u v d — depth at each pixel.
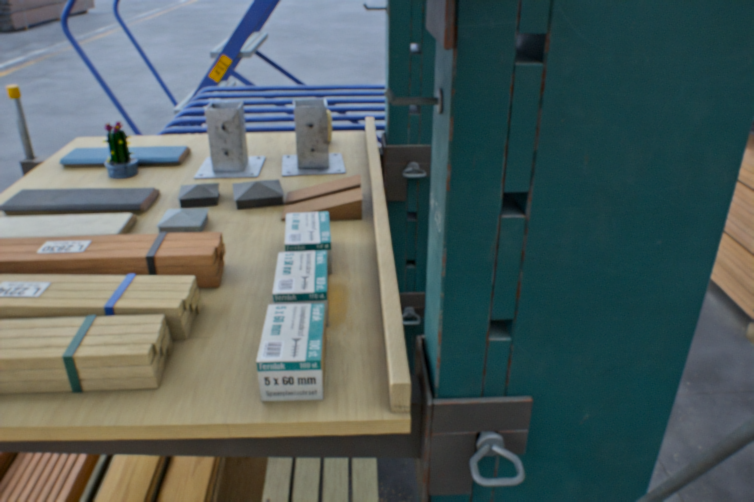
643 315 0.676
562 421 0.744
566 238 0.629
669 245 0.637
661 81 0.558
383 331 0.865
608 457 0.776
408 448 0.794
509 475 0.783
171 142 1.690
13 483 1.137
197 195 1.265
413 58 1.509
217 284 0.971
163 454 0.784
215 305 0.928
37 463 1.185
